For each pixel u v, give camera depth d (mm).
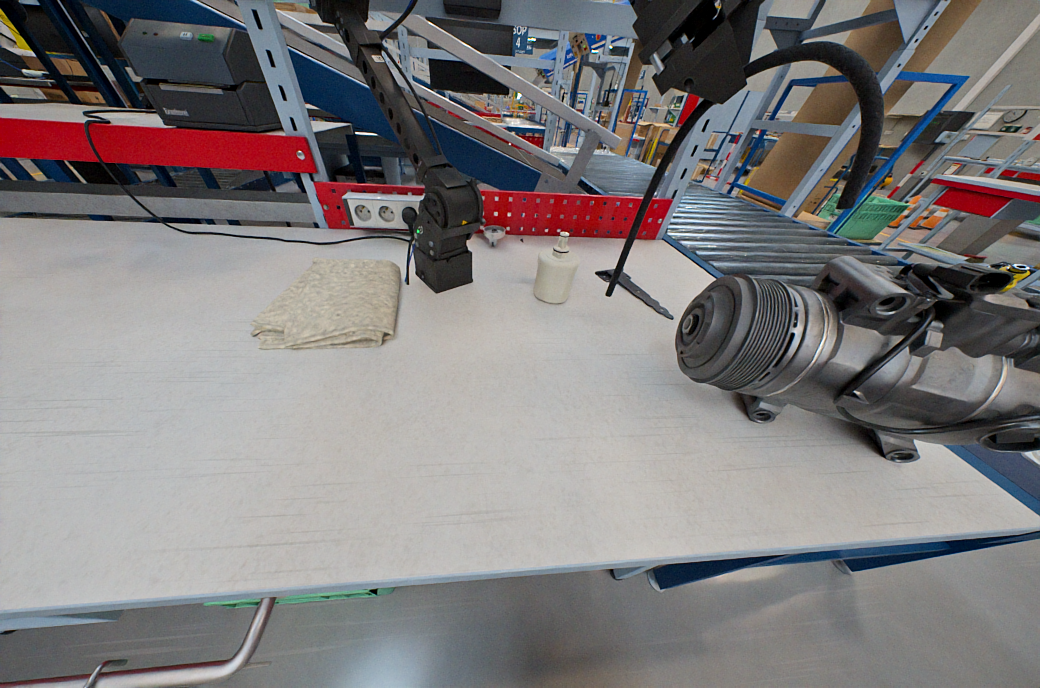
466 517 253
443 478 278
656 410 357
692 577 760
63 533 227
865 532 264
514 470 288
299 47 940
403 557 228
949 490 300
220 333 416
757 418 352
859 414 276
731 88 208
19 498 243
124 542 225
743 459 313
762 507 275
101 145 592
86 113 705
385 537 238
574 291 574
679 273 670
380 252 658
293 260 602
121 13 777
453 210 429
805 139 1880
